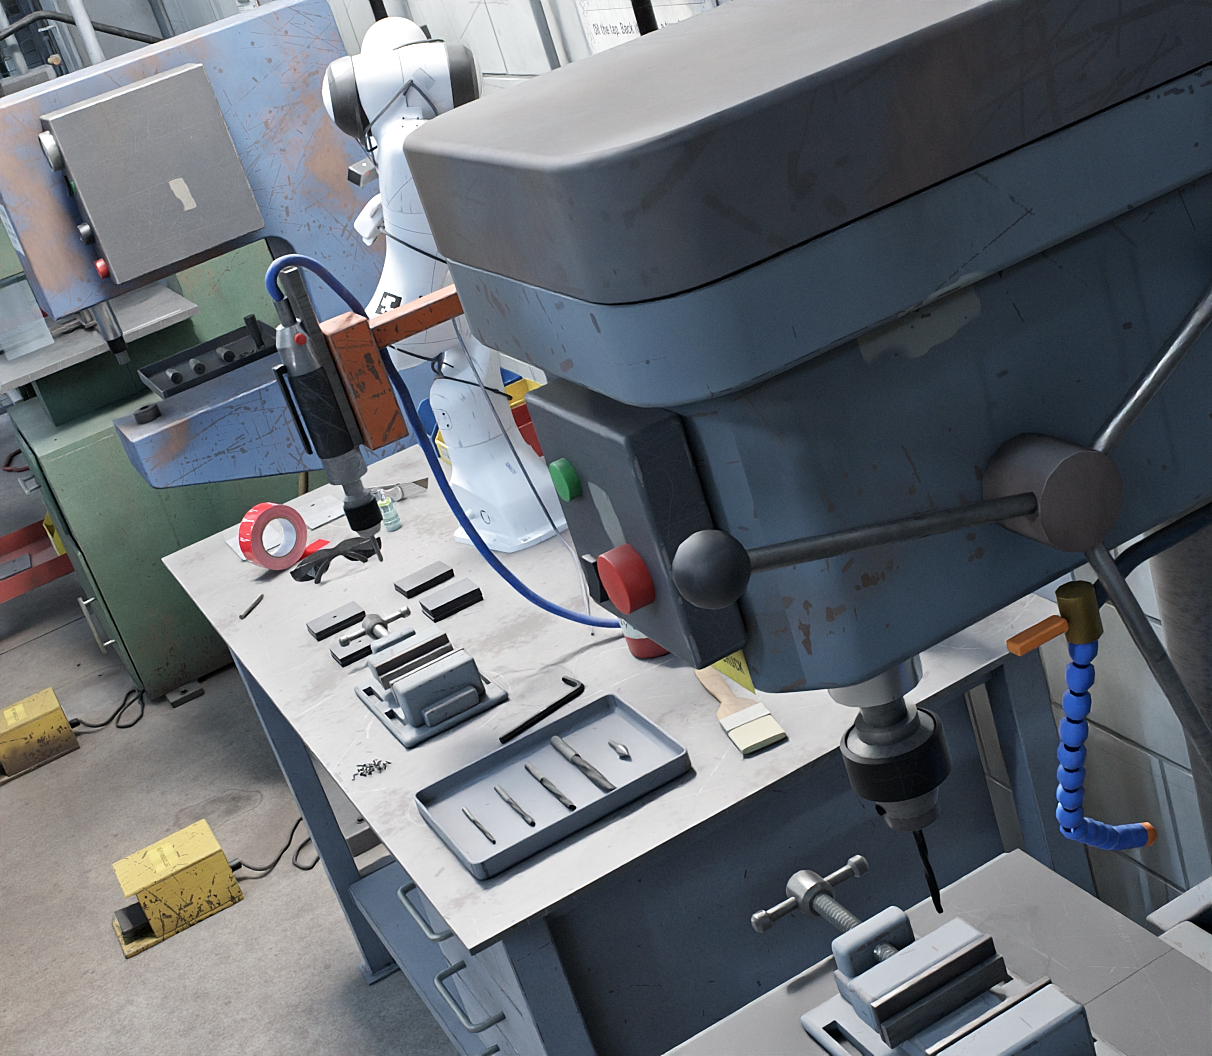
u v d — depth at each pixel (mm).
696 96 853
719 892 1949
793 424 913
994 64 852
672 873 1916
